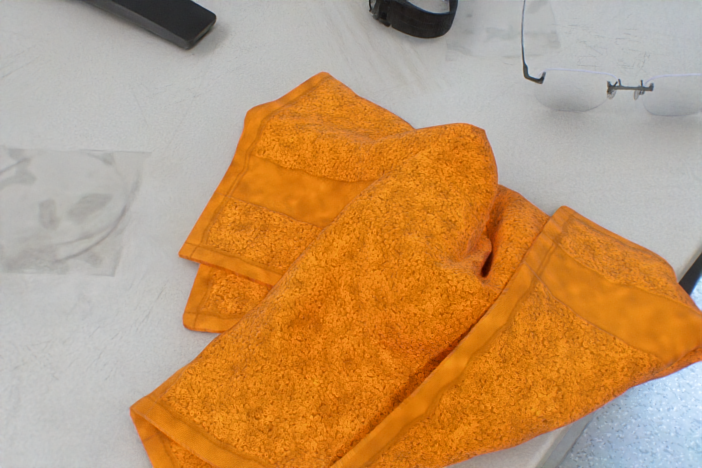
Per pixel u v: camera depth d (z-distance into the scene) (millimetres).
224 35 616
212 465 404
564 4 632
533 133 550
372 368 432
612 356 416
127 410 432
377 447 383
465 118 560
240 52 605
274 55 602
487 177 464
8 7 636
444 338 417
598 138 547
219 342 437
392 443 386
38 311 470
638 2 631
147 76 590
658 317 426
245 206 502
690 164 531
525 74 540
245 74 590
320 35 615
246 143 527
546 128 553
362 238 440
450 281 410
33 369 448
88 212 514
